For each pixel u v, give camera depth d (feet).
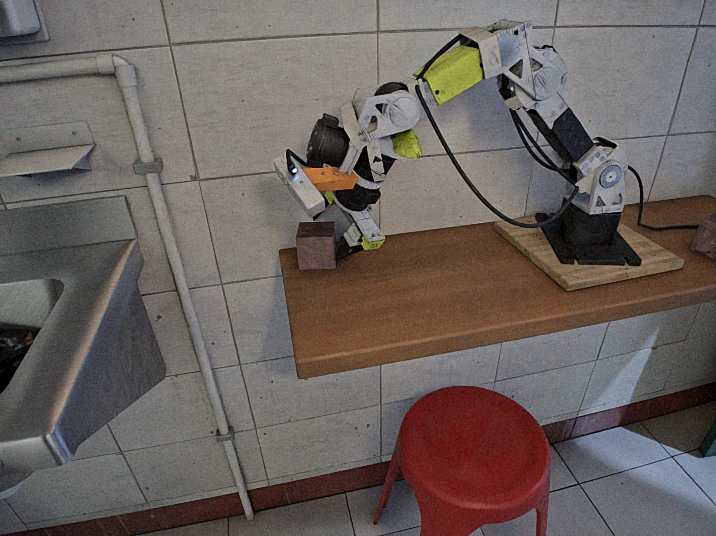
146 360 2.561
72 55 1.962
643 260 2.326
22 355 2.077
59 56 1.952
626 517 3.764
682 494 3.906
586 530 3.691
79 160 1.961
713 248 2.395
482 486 2.553
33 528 3.478
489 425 2.926
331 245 2.383
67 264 2.197
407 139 2.013
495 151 2.675
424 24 2.227
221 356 3.001
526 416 2.962
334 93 2.306
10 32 1.638
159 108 2.158
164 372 2.885
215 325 2.867
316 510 3.954
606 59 2.525
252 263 2.700
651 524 3.695
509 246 2.611
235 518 3.905
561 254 2.348
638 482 4.039
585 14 2.368
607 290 2.195
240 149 2.345
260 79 2.194
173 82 2.114
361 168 2.055
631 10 2.408
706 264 2.371
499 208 2.886
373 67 2.282
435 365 3.496
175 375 3.007
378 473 4.060
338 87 2.295
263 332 2.976
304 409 3.427
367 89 2.037
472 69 1.857
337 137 1.951
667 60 2.609
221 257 2.636
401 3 2.156
